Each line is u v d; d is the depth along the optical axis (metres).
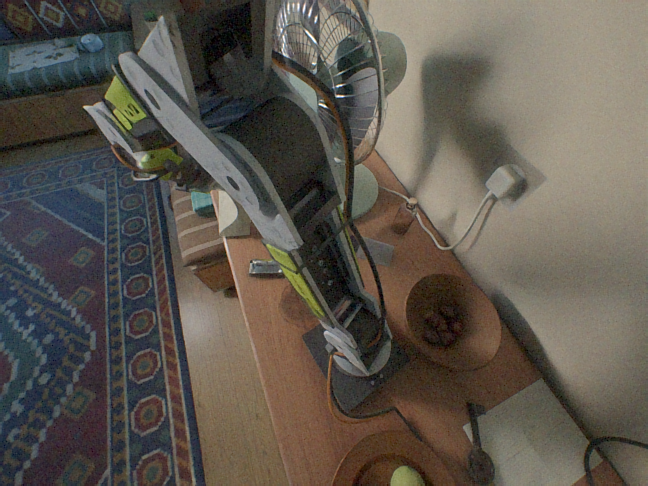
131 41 1.810
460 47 0.400
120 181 1.693
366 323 0.329
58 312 1.263
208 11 0.107
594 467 0.392
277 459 1.018
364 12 0.283
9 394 1.088
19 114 1.645
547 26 0.295
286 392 0.427
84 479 0.965
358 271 0.289
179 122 0.144
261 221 0.192
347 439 0.398
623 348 0.332
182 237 1.035
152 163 0.331
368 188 0.625
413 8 0.457
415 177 0.613
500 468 0.387
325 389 0.431
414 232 0.595
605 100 0.271
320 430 0.403
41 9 1.664
